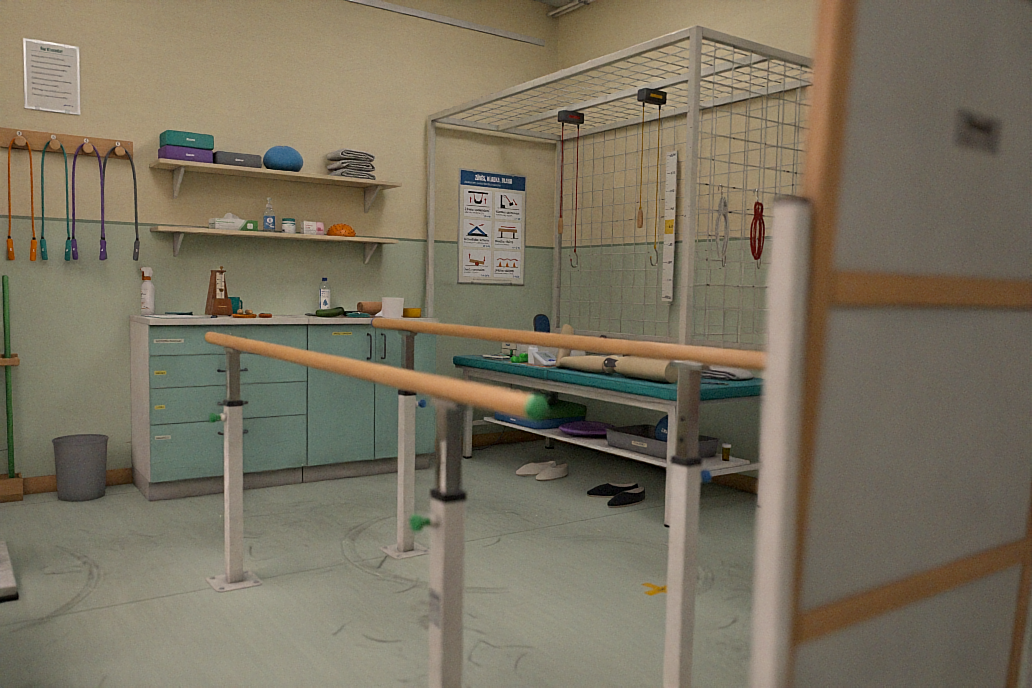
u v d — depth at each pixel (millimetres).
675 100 4454
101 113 3978
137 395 3990
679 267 4641
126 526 3434
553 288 5604
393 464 4558
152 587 2749
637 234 4914
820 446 964
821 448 965
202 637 2368
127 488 4071
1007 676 1342
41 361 3910
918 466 1096
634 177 4923
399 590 2773
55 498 3852
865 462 1022
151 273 4073
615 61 3564
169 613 2535
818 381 937
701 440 4046
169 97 4147
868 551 1052
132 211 4089
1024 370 1238
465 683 2125
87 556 3046
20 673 2123
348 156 4516
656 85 4009
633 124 4885
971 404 1158
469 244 5208
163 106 4134
